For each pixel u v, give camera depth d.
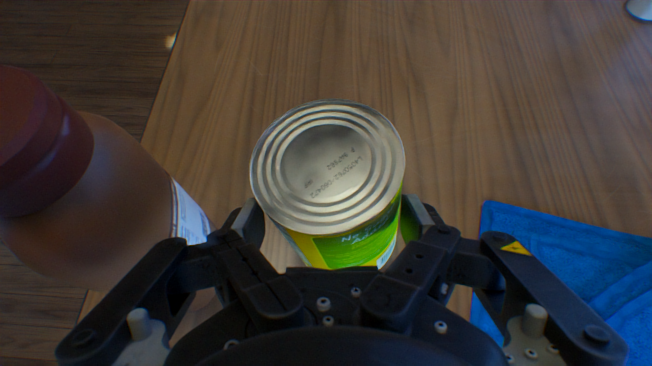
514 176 0.315
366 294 0.088
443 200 0.307
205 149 0.340
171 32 1.509
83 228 0.136
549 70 0.368
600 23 0.396
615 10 0.404
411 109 0.352
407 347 0.051
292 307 0.084
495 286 0.127
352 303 0.097
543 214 0.291
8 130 0.107
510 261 0.112
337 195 0.158
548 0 0.416
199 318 0.271
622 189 0.305
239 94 0.369
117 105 1.338
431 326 0.088
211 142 0.344
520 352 0.087
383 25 0.408
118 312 0.096
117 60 1.445
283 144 0.176
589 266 0.264
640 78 0.359
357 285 0.105
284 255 0.290
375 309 0.082
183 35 0.413
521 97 0.354
